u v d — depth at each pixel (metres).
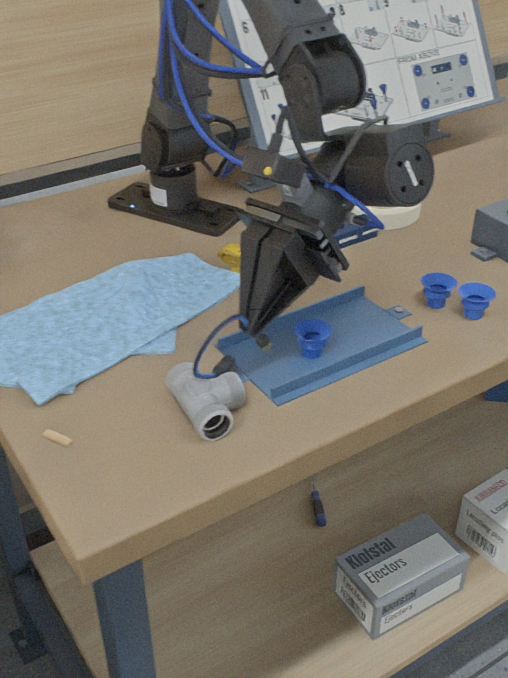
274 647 1.286
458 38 1.250
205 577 1.396
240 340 0.889
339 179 0.783
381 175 0.724
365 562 1.314
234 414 0.796
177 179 1.093
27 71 1.156
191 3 0.851
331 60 0.766
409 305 0.953
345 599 1.335
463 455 1.636
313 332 0.872
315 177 0.770
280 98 1.105
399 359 0.868
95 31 1.181
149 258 1.046
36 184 1.290
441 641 1.309
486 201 1.174
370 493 1.552
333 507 1.524
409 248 1.064
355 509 1.520
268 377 0.840
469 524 1.426
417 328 0.887
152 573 1.403
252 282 0.783
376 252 1.055
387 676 1.258
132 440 0.767
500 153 1.314
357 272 1.015
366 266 1.027
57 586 1.383
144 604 0.797
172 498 0.707
